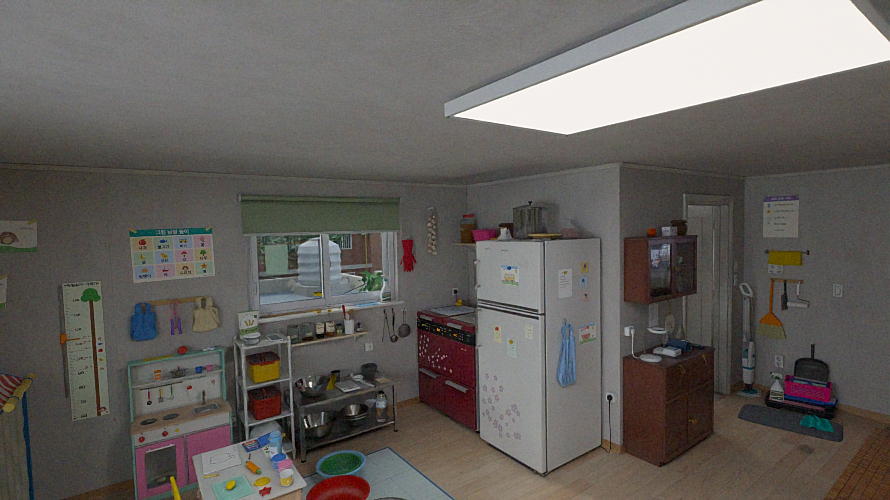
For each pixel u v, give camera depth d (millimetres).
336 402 4054
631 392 3394
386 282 4332
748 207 4683
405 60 1211
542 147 2622
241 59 1177
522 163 3281
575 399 3334
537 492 2992
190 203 3317
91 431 3013
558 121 1705
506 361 3380
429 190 4585
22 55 1118
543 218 3577
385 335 4333
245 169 3256
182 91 1431
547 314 3117
